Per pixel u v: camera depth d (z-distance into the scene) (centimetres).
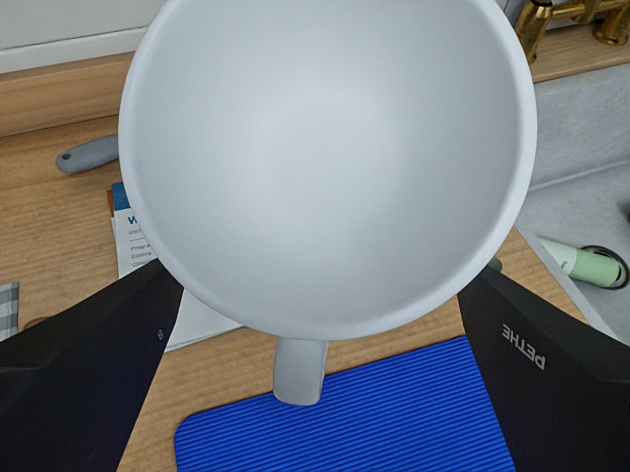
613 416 6.8
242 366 37.6
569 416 7.9
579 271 69.4
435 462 33.2
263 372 37.3
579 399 7.6
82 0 46.7
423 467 33.0
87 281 42.0
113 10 48.5
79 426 8.3
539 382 8.7
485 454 33.6
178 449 33.3
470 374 37.2
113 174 50.1
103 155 47.6
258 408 35.2
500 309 10.0
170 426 34.6
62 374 7.7
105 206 47.4
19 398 6.8
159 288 10.9
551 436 8.4
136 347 10.1
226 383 36.7
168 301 11.5
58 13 46.9
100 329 8.7
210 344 38.6
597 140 79.2
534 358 8.8
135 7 49.0
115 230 44.9
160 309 11.1
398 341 39.2
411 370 37.3
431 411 35.3
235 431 34.1
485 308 10.7
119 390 9.6
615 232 78.5
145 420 34.9
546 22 61.5
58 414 7.7
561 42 70.3
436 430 34.5
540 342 8.6
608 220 80.1
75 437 8.2
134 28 50.8
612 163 88.1
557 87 64.9
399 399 35.8
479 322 11.0
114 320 9.1
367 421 34.8
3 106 50.3
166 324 11.5
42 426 7.3
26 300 40.7
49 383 7.4
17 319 39.5
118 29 50.2
